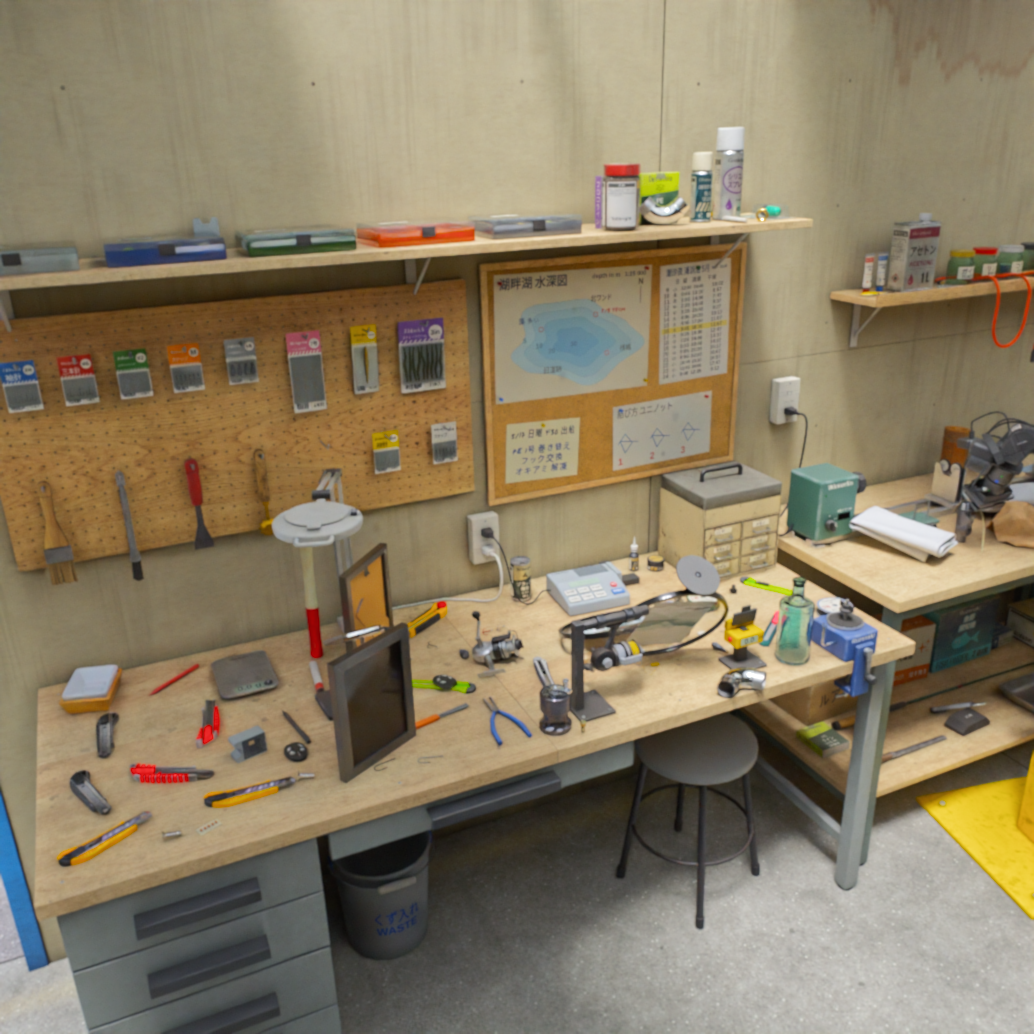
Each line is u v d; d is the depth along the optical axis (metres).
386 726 1.788
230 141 1.856
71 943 1.532
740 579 2.447
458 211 2.090
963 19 2.477
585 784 2.831
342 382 2.086
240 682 2.019
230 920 1.651
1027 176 2.753
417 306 2.099
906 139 2.530
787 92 2.333
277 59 1.842
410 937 2.276
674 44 2.169
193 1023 1.680
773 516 2.457
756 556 2.478
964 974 2.197
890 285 2.579
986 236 2.765
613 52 2.116
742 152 2.165
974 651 3.085
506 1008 2.142
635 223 2.029
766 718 2.818
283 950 1.714
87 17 1.693
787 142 2.380
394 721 1.803
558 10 2.035
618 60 2.127
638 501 2.562
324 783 1.725
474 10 1.963
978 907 2.383
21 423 1.847
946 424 2.959
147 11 1.728
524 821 2.722
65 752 1.832
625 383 2.402
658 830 2.673
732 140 2.146
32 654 2.027
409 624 2.239
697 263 2.372
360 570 2.014
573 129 2.137
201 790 1.715
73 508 1.940
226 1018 1.688
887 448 2.887
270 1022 1.757
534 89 2.070
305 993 1.769
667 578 2.476
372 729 1.757
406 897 2.217
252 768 1.771
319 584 2.252
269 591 2.205
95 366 1.868
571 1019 2.112
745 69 2.265
